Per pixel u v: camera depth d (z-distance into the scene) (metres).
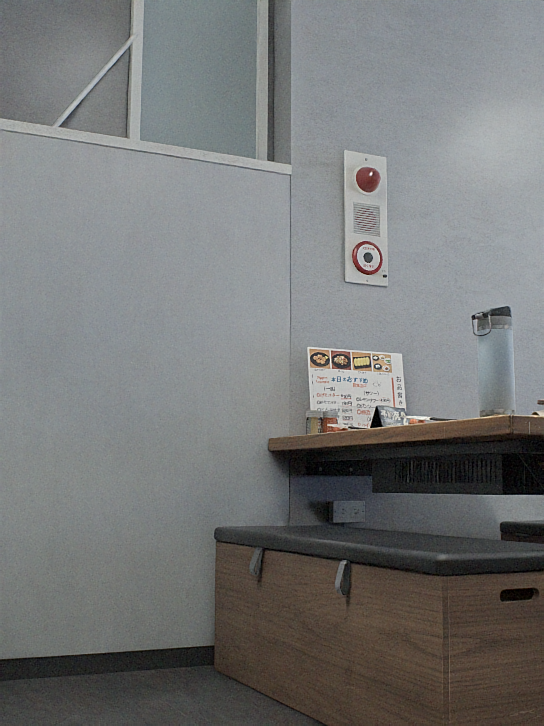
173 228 2.938
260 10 3.286
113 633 2.714
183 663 2.798
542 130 3.654
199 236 2.973
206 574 2.857
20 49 2.933
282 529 2.598
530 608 1.835
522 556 1.831
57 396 2.723
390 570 1.916
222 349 2.964
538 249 3.574
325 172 3.202
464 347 3.370
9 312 2.690
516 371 3.461
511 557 1.819
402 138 3.358
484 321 2.079
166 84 3.121
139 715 2.207
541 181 3.621
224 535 2.717
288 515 2.997
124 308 2.840
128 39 3.053
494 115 3.557
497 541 2.090
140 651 2.746
